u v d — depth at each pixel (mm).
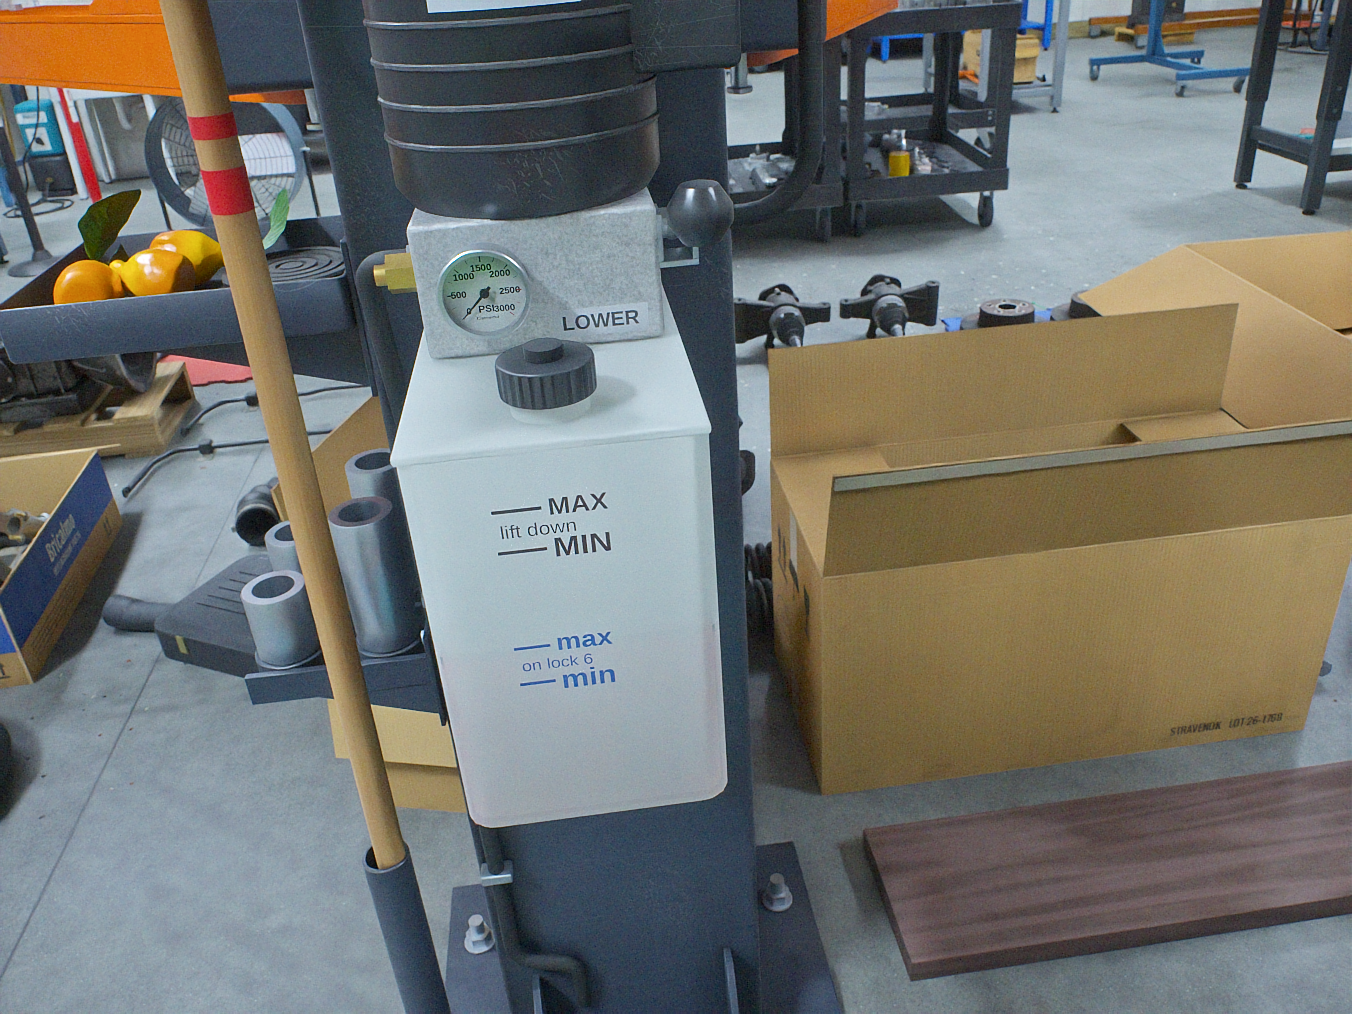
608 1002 1284
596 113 632
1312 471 1496
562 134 627
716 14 636
